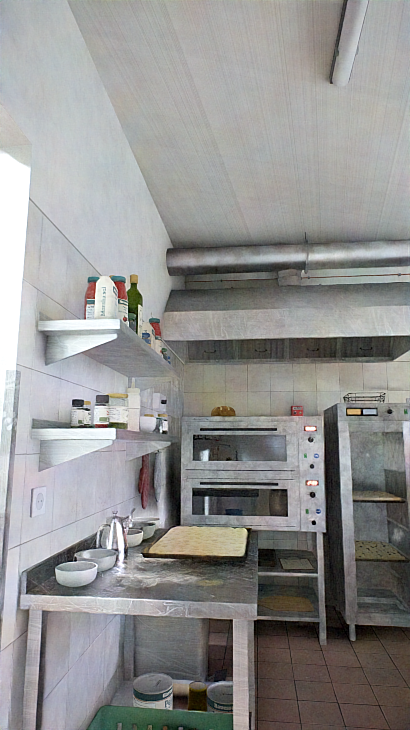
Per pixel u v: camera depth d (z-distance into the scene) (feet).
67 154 5.523
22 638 4.324
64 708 5.219
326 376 13.500
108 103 7.105
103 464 6.641
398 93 7.012
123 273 7.774
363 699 7.863
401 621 10.004
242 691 3.963
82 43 6.059
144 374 7.522
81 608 4.165
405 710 7.537
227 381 13.805
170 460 11.655
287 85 6.866
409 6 5.624
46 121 4.977
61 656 5.159
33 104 4.690
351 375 13.426
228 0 5.559
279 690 8.138
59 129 5.306
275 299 10.845
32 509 4.495
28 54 4.601
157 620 7.518
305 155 8.520
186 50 6.266
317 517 10.281
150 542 6.531
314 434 10.588
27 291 4.514
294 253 11.107
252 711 6.330
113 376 7.157
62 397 5.283
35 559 4.598
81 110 5.990
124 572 4.988
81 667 5.726
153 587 4.468
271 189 9.656
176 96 7.094
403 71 6.600
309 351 13.256
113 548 5.468
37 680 4.167
